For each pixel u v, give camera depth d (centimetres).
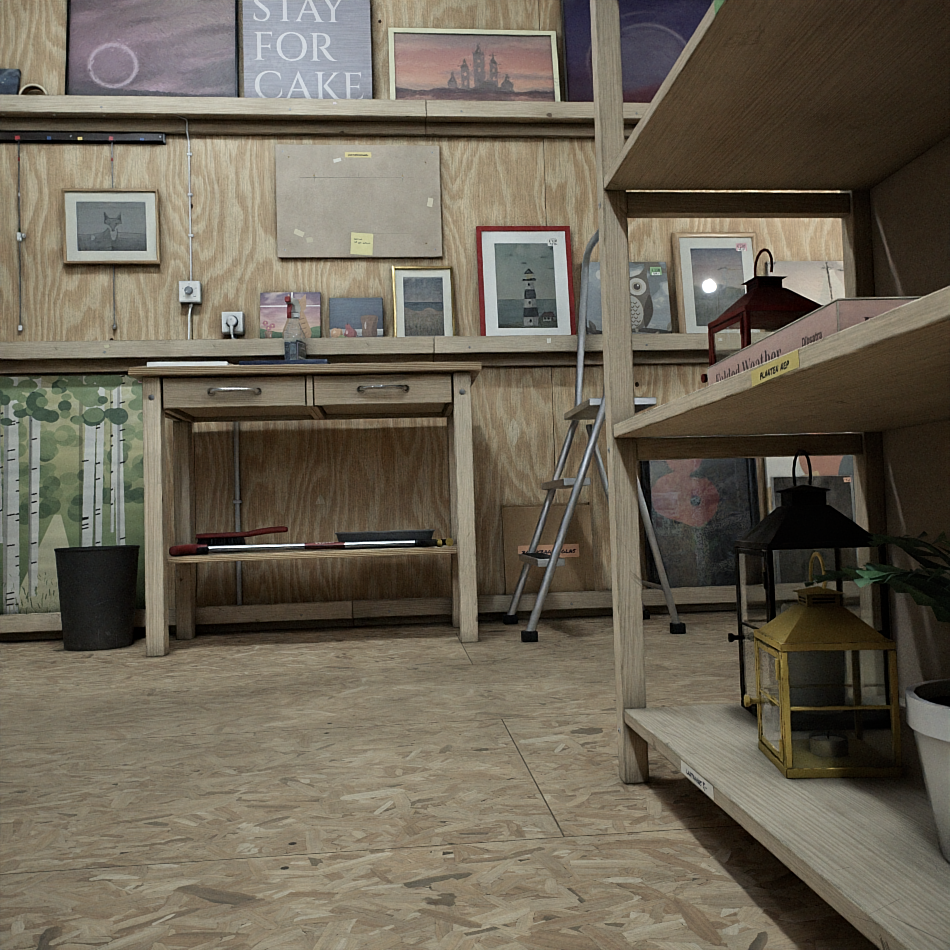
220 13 306.2
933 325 49.6
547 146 316.6
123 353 291.3
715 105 97.8
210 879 91.9
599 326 310.1
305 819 109.3
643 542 313.2
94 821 111.0
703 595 305.7
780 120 102.1
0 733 160.3
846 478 317.3
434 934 78.3
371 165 308.5
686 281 316.2
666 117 100.4
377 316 305.0
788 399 82.7
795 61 88.6
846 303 69.4
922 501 115.7
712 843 97.4
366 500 304.9
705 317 314.9
